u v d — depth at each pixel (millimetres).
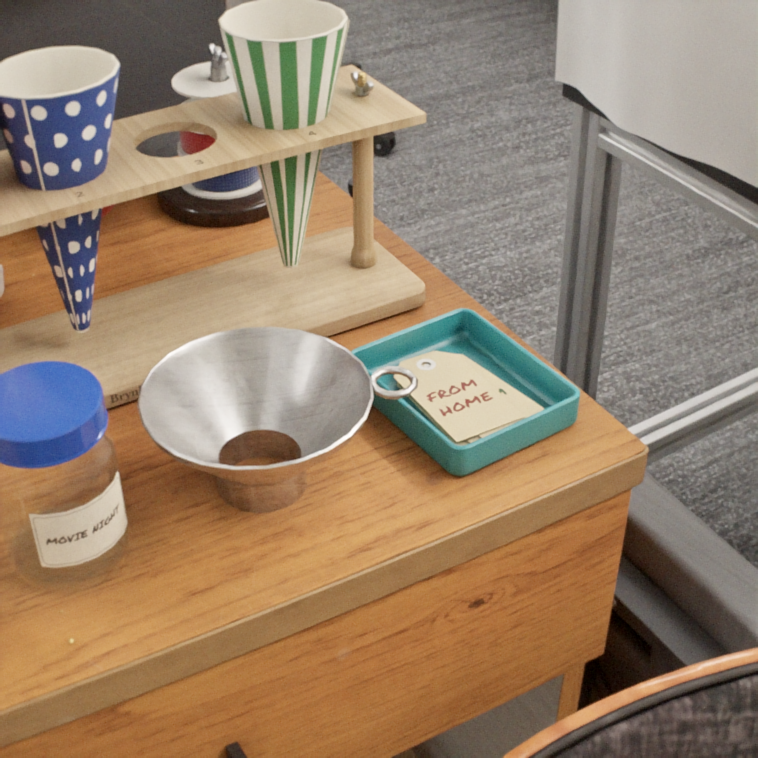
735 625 834
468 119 2997
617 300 2337
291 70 683
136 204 922
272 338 680
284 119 706
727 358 2184
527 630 726
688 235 2543
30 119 620
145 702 586
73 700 554
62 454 548
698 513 1853
